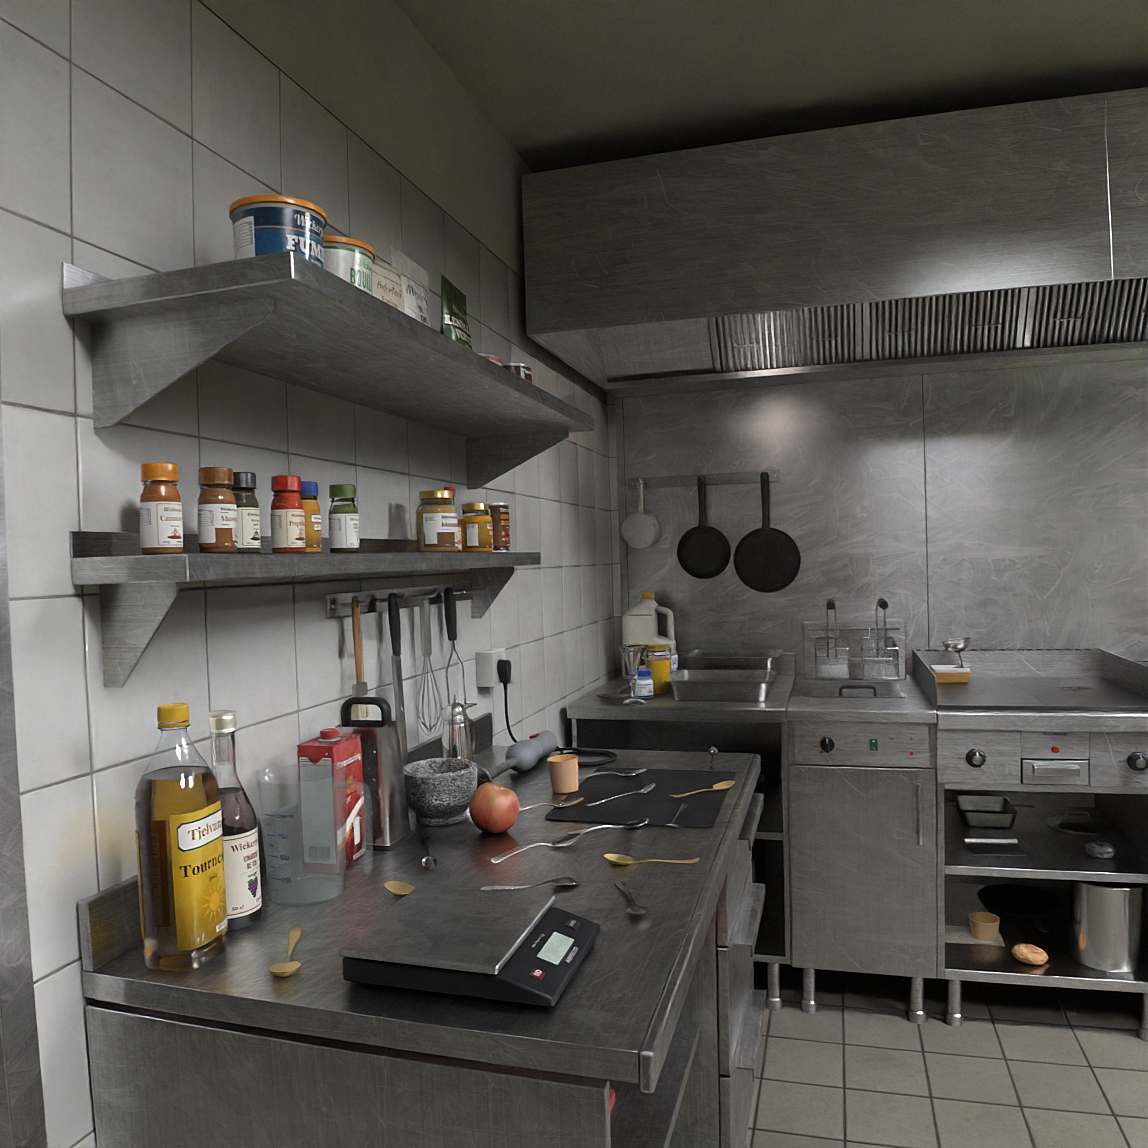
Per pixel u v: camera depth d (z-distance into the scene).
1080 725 2.234
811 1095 2.099
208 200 1.177
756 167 2.165
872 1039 2.335
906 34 1.865
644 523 3.212
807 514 3.126
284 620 1.331
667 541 3.270
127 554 1.025
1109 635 2.864
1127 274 1.942
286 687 1.332
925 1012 2.411
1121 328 2.654
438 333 1.186
